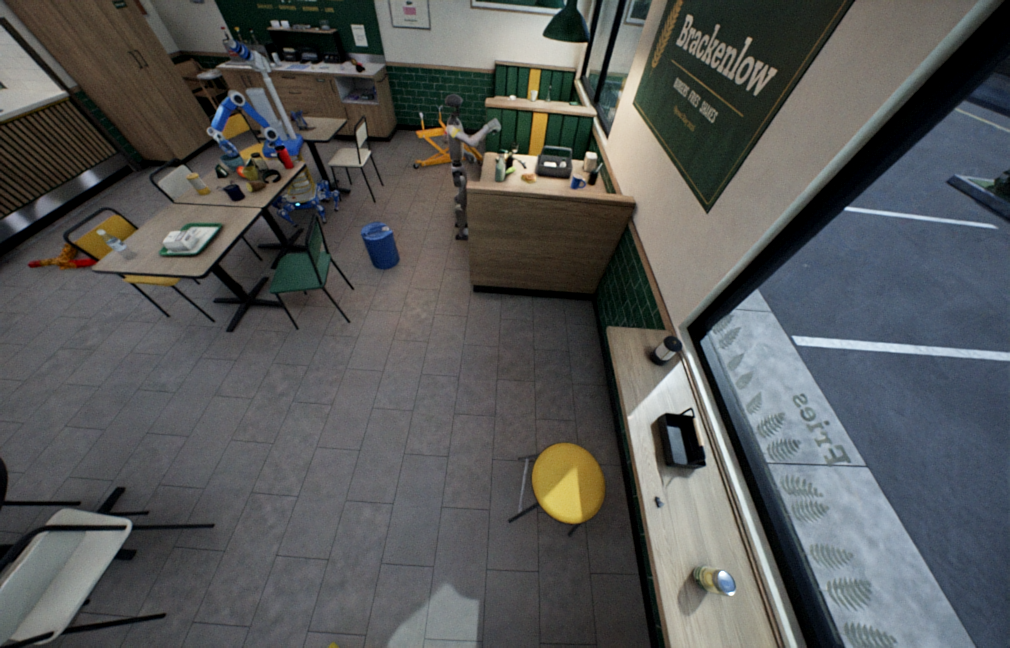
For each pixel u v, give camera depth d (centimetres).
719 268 120.8
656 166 176.9
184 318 242.7
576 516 121.2
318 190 325.2
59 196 304.6
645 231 187.1
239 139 440.5
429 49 400.5
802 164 87.4
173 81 358.8
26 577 92.4
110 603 139.8
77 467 173.2
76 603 108.0
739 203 111.7
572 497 125.6
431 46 397.7
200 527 154.6
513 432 205.6
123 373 210.8
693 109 141.9
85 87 308.6
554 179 267.8
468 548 165.0
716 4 127.5
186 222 203.2
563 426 210.2
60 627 103.8
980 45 55.4
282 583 150.0
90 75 299.5
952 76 59.3
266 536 161.2
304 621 142.1
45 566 97.0
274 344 233.8
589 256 238.5
